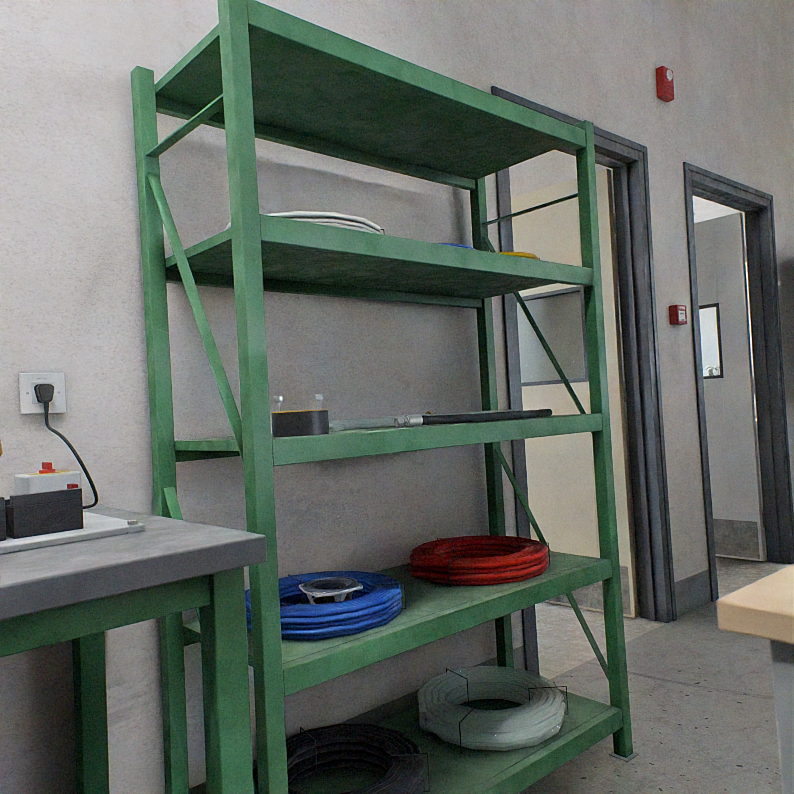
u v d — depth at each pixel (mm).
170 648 1574
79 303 1559
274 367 1880
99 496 1566
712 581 3453
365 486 2066
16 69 1504
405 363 2197
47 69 1545
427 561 1848
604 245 3286
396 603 1566
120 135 1641
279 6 1954
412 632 1496
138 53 1681
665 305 3317
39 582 823
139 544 1006
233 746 1000
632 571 3242
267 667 1260
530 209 2202
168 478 1589
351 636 1449
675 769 1941
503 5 2613
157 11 1718
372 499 2081
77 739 1455
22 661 1453
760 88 4177
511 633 2344
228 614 1004
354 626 1452
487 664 2375
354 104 1728
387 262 1683
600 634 3056
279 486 1872
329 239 1403
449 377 2326
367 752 1743
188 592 977
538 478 3572
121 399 1608
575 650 2877
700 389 3481
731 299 4273
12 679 1440
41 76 1536
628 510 3249
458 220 2394
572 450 3431
